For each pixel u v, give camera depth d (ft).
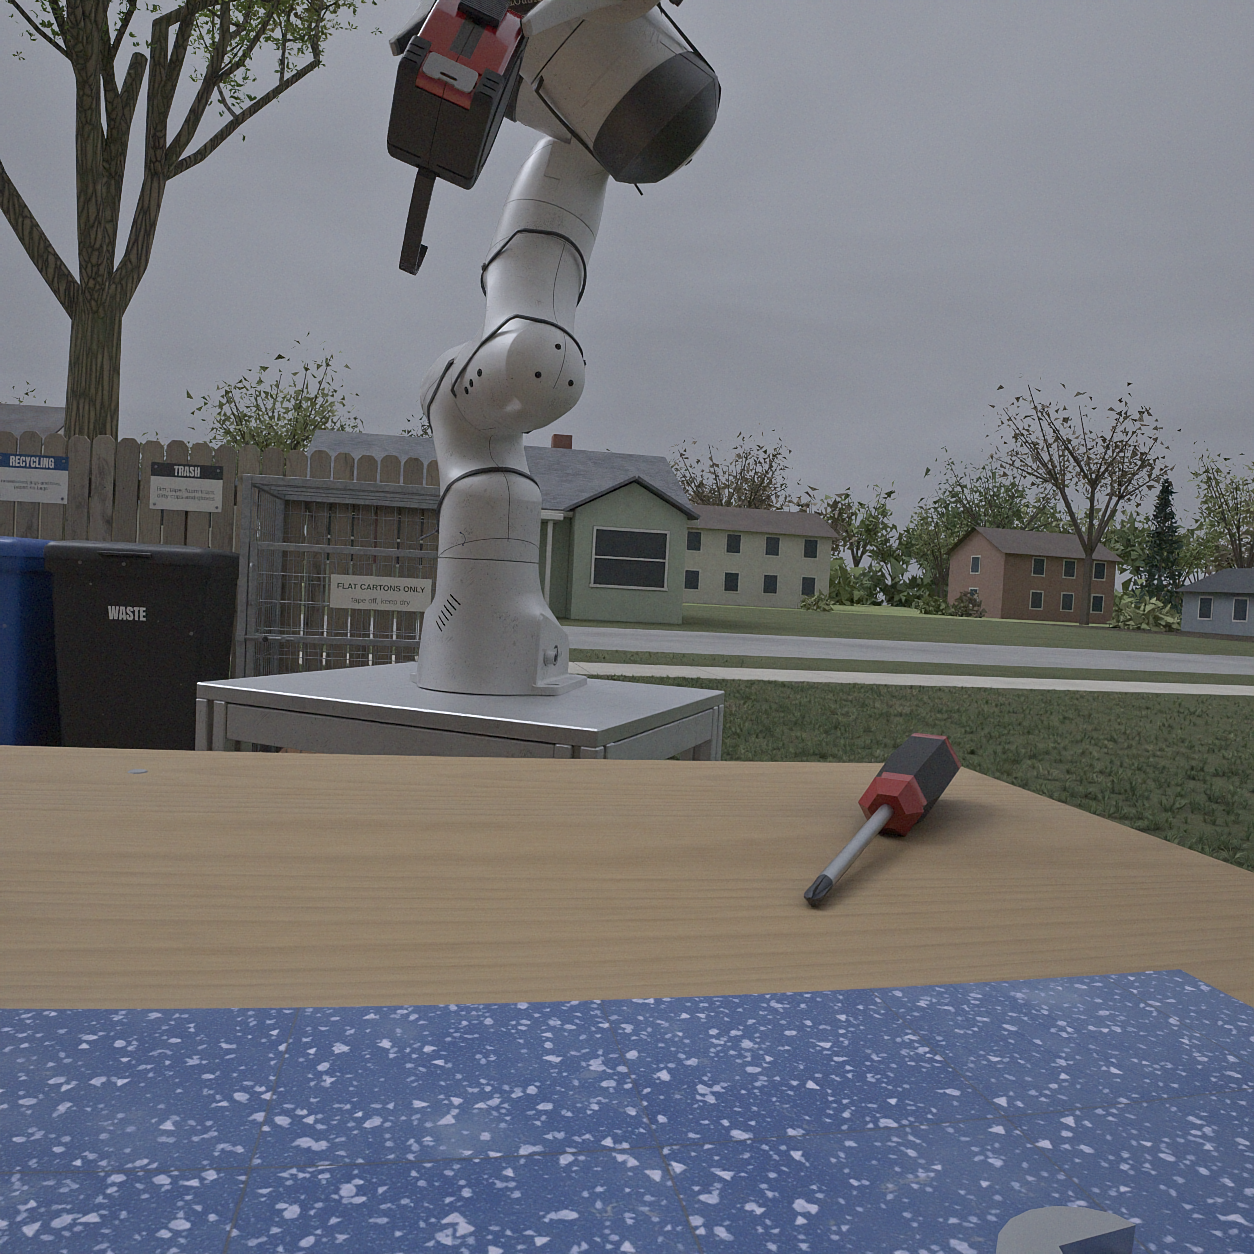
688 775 1.661
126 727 11.203
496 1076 0.610
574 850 1.156
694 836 1.252
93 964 0.738
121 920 0.835
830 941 0.892
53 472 13.045
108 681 11.091
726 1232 0.467
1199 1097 0.615
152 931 0.816
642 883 1.041
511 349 3.079
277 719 3.055
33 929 0.797
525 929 0.883
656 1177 0.511
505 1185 0.496
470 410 3.319
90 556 10.794
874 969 0.828
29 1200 0.450
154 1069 0.586
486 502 3.294
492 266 3.357
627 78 2.048
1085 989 0.794
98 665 11.044
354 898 0.938
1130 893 1.081
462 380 3.278
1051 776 17.713
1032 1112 0.593
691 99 2.078
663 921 0.925
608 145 2.152
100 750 1.572
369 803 1.330
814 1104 0.595
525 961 0.808
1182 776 18.333
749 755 18.471
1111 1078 0.640
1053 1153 0.547
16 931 0.790
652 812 1.374
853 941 0.895
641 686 3.840
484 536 3.299
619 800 1.439
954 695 32.883
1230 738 24.775
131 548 10.913
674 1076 0.623
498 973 0.779
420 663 3.481
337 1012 0.686
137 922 0.833
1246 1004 0.769
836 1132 0.564
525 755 2.736
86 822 1.138
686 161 2.212
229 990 0.712
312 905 0.910
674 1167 0.521
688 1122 0.568
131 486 13.274
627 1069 0.629
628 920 0.923
